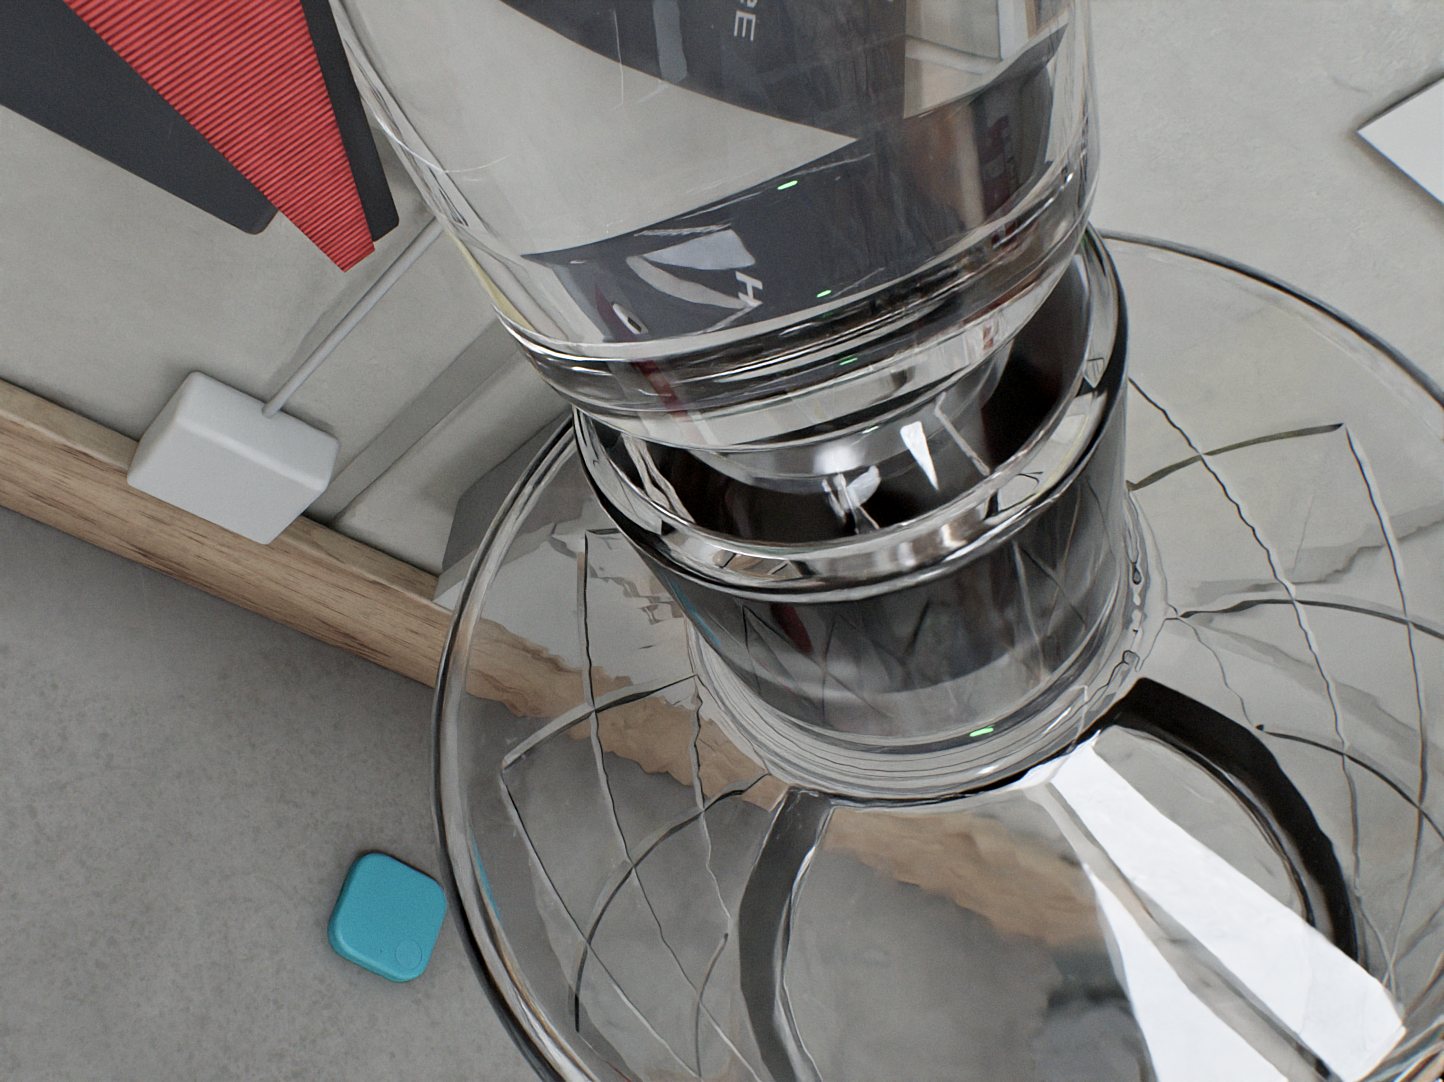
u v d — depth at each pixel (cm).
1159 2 30.4
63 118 28.6
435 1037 55.1
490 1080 55.6
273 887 53.9
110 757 52.5
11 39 27.2
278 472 47.1
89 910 50.4
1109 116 33.0
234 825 53.9
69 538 54.4
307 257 41.9
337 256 7.8
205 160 28.9
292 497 48.1
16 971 48.7
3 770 50.5
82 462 49.9
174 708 54.2
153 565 55.2
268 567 53.7
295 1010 52.8
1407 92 31.1
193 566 54.7
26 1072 47.8
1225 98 32.1
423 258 41.1
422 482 50.4
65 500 52.2
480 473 49.4
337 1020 53.5
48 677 52.3
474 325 43.1
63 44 27.0
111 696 53.2
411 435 48.9
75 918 50.1
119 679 53.6
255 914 53.2
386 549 54.6
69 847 50.8
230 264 42.8
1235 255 35.7
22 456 50.2
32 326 47.0
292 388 45.6
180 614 55.5
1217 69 31.5
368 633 56.7
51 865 50.3
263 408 47.1
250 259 42.4
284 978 53.0
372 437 49.1
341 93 7.2
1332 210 34.1
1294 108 32.0
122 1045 49.5
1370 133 31.7
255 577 54.5
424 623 55.2
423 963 55.0
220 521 50.3
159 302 44.8
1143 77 32.0
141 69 6.2
